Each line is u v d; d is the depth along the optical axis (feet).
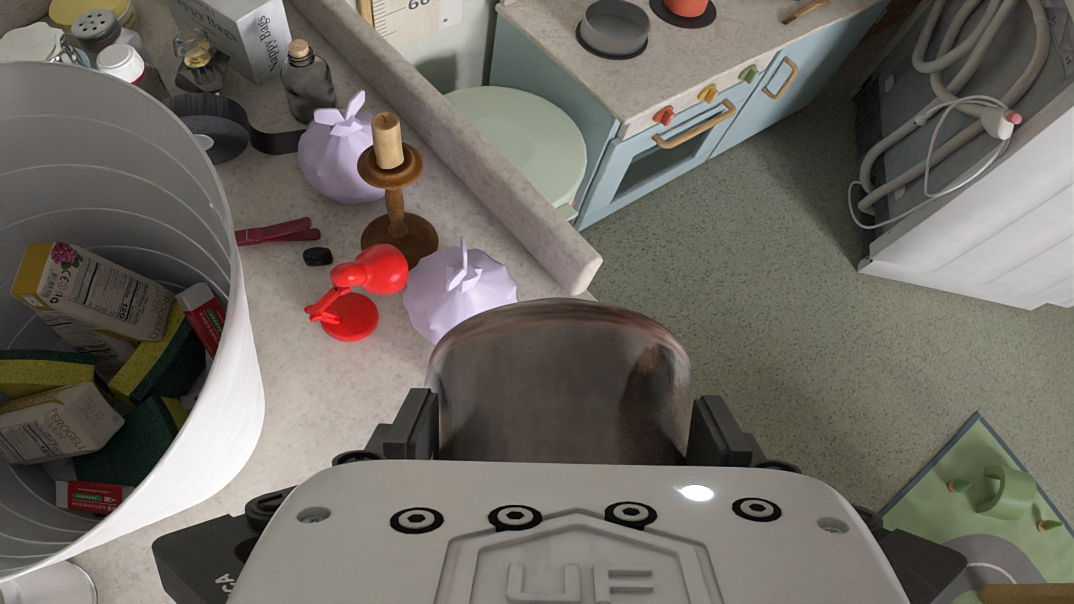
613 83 3.716
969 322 5.335
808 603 0.307
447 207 2.016
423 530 0.371
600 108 3.795
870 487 4.783
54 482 1.619
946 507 4.748
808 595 0.313
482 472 0.437
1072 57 3.018
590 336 0.707
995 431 5.011
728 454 0.556
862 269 5.332
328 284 1.906
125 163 1.258
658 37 3.870
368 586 0.323
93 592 1.549
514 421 0.660
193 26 2.051
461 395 0.707
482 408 0.683
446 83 4.503
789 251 5.411
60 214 1.422
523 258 1.979
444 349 0.767
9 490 1.412
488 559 0.350
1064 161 3.458
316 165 1.834
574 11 3.889
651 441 0.663
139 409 1.503
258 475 1.711
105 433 1.421
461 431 0.685
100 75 1.034
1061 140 3.294
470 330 0.749
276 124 2.074
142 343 1.576
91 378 1.487
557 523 0.378
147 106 1.047
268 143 2.032
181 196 1.259
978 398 5.100
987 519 4.731
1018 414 5.079
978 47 3.683
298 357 1.828
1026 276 4.879
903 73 5.037
